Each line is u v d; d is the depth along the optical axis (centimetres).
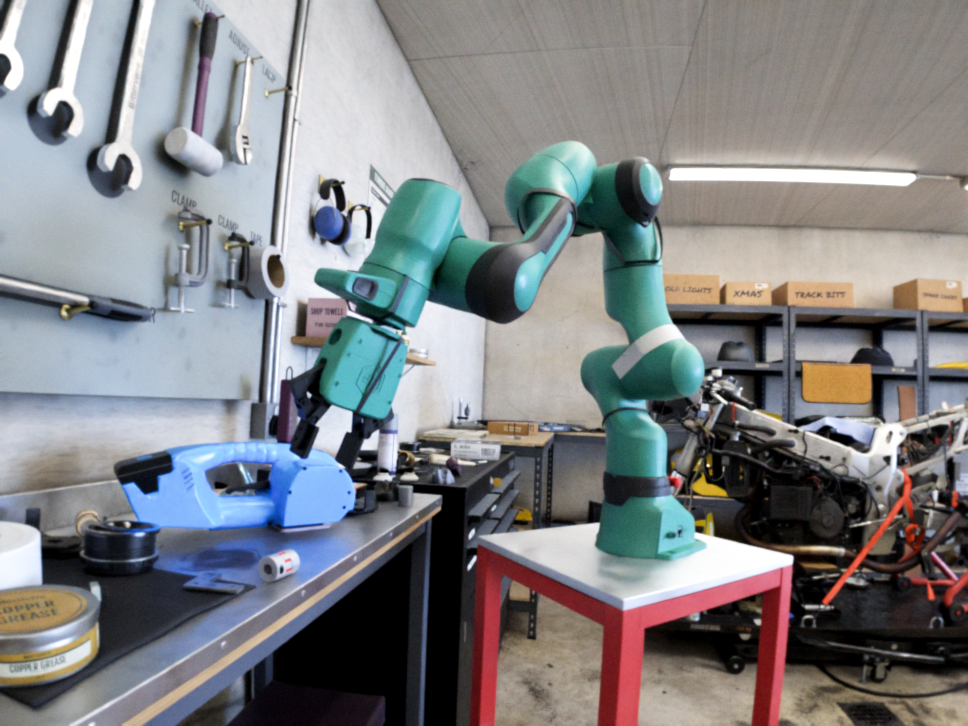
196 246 102.9
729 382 237.4
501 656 226.2
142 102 86.1
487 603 102.2
